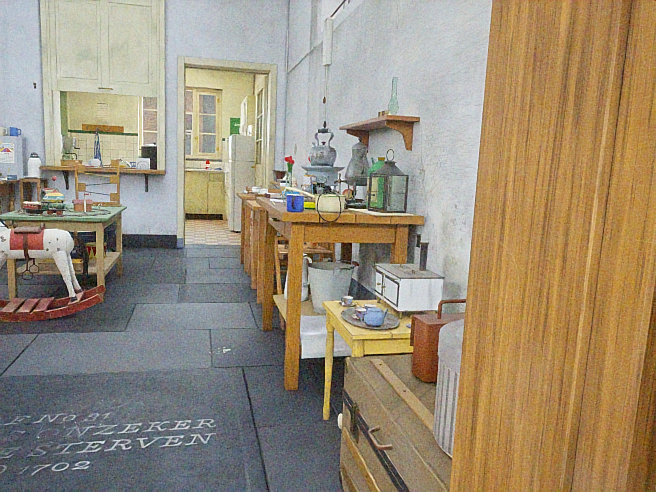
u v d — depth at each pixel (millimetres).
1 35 5731
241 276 5019
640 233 481
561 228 586
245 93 10122
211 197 9720
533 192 635
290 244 2411
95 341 3071
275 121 6520
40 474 1769
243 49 6313
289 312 2458
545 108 614
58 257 3430
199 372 2686
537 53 629
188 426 2134
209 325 3470
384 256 3059
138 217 6345
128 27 5966
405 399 1409
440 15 2373
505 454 688
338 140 4083
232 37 6264
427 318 1550
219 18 6199
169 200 6395
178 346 3051
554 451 572
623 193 501
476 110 2059
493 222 720
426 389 1502
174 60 6161
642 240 479
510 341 679
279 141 6579
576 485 559
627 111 497
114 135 9719
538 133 626
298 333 2484
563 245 582
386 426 1351
